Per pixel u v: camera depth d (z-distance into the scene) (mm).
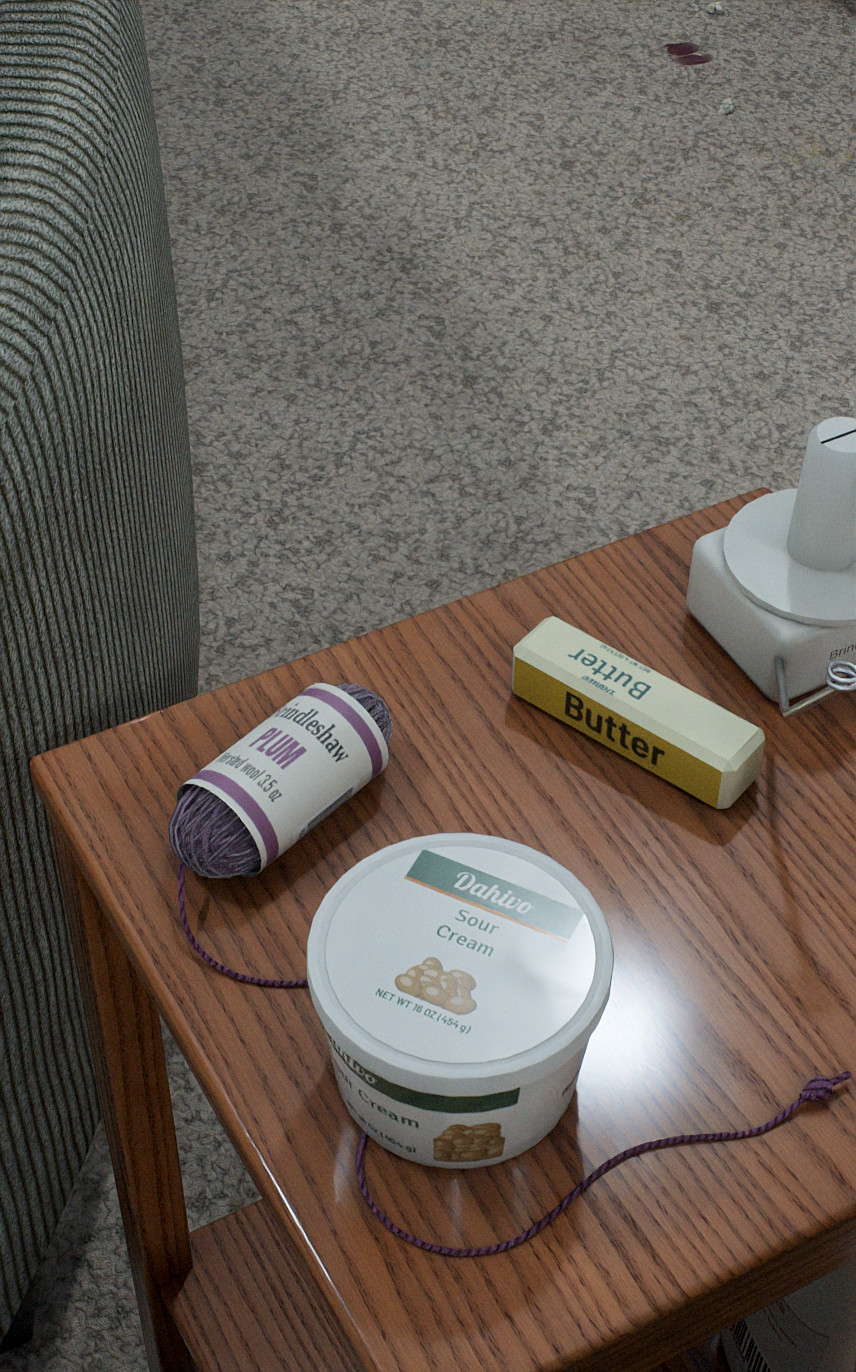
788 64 2580
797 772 959
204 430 2069
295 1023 859
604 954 789
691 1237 794
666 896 908
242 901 902
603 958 788
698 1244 792
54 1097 1230
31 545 1040
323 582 1920
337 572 1929
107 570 1181
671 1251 790
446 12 2656
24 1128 1186
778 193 2380
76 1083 1270
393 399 2108
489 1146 798
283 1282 1259
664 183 2391
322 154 2421
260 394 2110
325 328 2189
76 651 1135
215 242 2295
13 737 1054
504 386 2126
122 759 958
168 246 1416
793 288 2252
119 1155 1160
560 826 935
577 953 790
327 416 2088
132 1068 1098
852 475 930
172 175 2386
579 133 2462
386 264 2271
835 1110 834
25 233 1093
